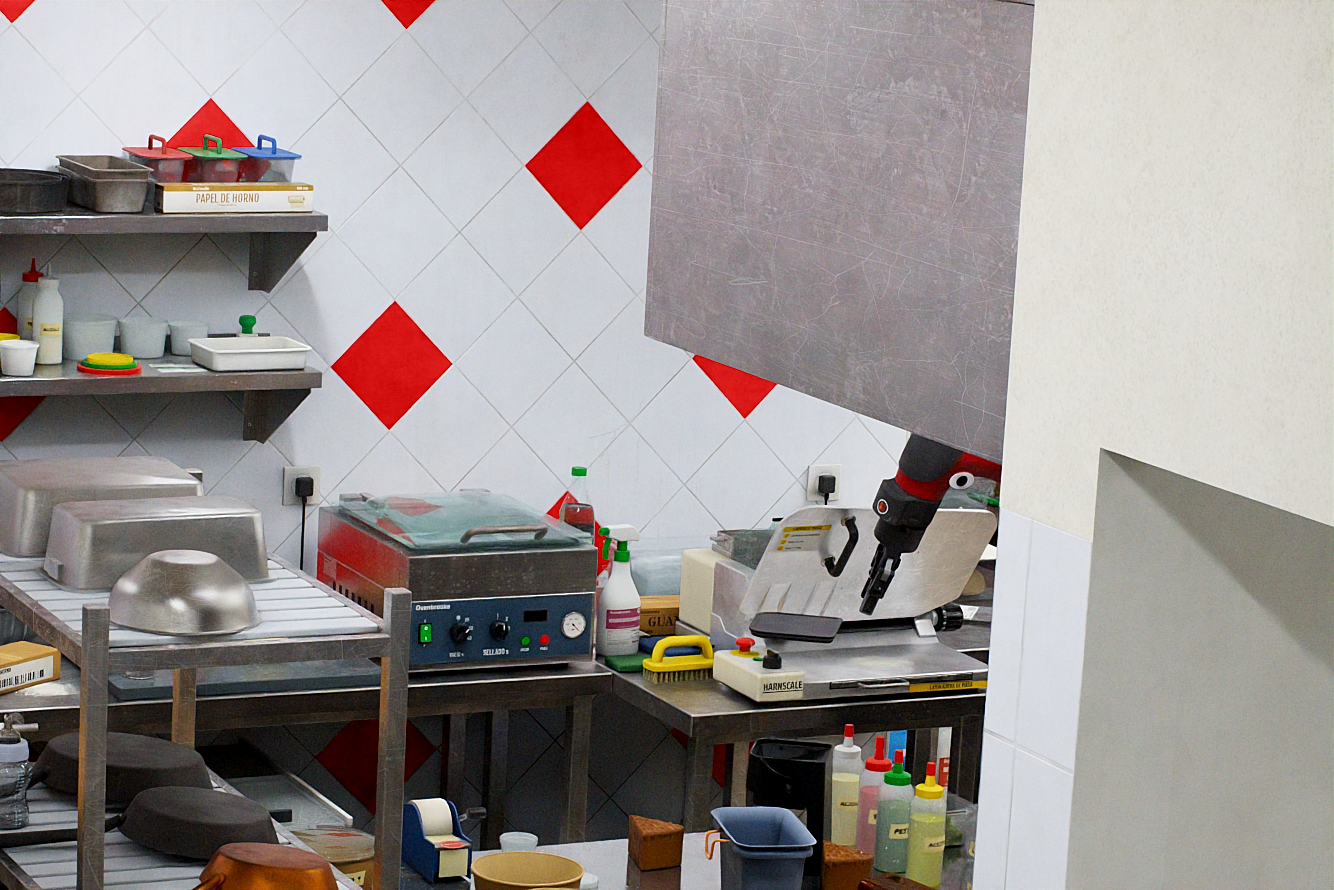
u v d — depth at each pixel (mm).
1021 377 3192
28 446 7599
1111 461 3093
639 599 7589
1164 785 3180
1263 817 3235
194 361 7531
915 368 3671
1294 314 2834
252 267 7740
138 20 7532
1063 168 3121
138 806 5338
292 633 5039
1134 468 3104
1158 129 2991
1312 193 2808
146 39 7547
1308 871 3269
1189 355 2963
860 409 3773
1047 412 3156
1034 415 3175
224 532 5283
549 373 8094
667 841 6018
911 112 3662
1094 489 3094
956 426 3604
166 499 5357
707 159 4061
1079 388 3110
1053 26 3127
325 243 7806
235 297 7738
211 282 7709
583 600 7423
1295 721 3230
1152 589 3136
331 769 8040
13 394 7230
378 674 7232
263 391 7764
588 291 8098
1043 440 3163
